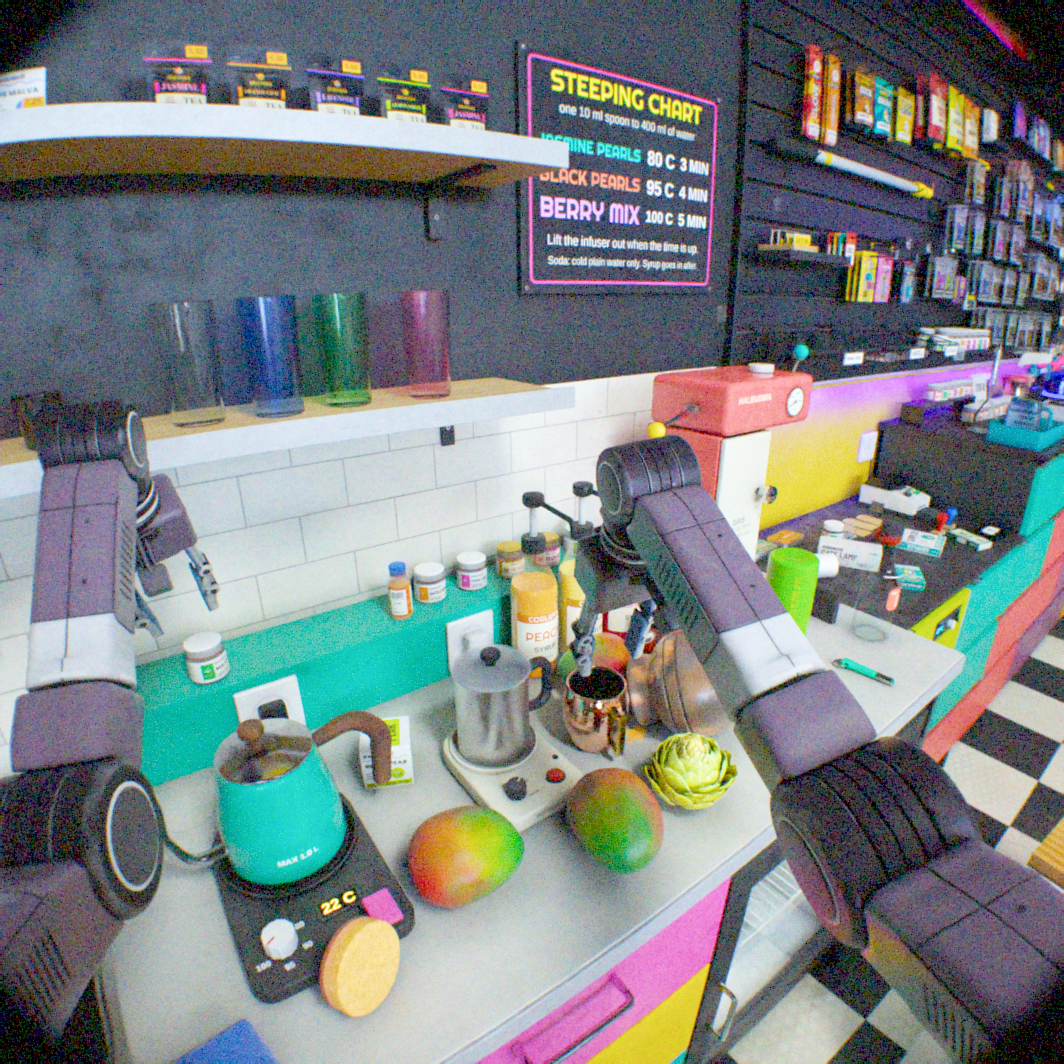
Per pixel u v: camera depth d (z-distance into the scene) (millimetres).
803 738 354
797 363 1098
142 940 546
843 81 1274
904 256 1642
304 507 884
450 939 568
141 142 518
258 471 831
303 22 689
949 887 257
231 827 570
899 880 279
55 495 420
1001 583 1543
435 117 825
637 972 662
